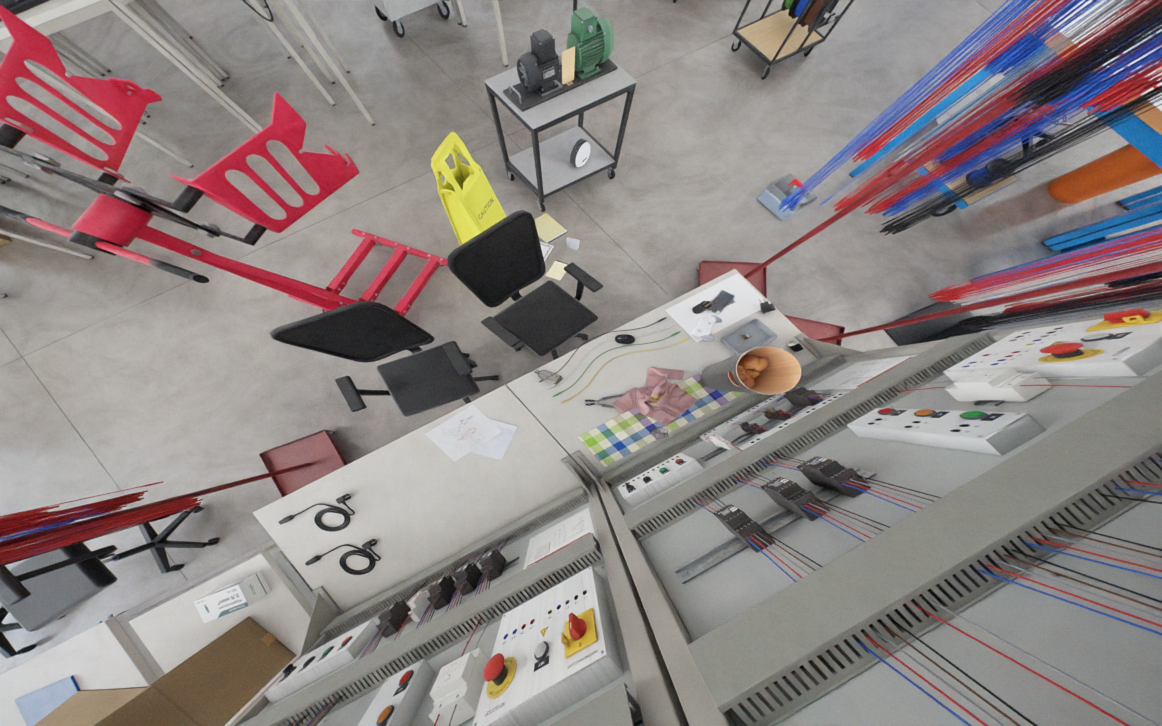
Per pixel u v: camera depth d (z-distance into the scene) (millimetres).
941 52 2181
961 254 2003
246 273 1185
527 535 977
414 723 469
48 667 1025
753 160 2077
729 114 2118
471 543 1076
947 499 350
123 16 1424
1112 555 266
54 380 1887
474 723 380
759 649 297
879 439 571
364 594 1055
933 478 431
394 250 1993
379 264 1982
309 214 2021
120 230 842
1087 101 658
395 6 1993
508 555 901
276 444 1846
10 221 2008
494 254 1052
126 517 876
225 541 1780
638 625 414
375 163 2065
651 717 302
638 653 375
